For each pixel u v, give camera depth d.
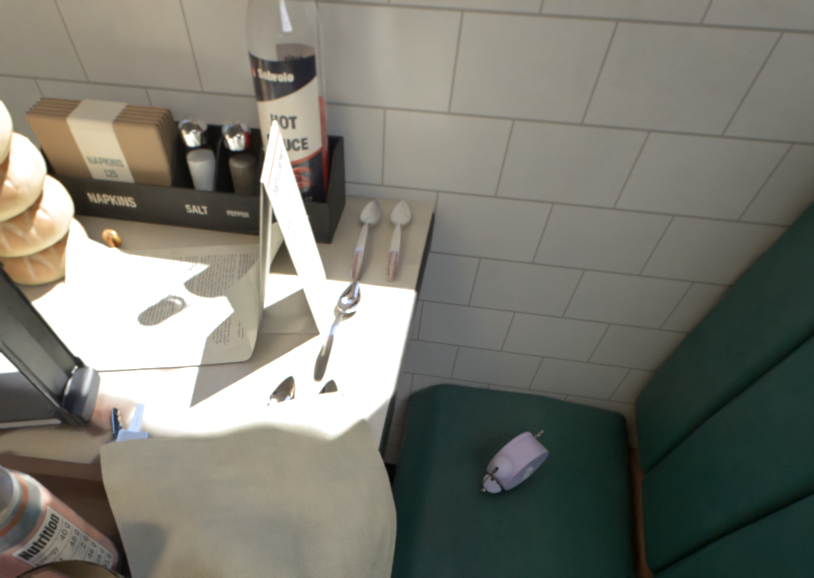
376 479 0.397
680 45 0.419
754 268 0.545
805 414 0.436
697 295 0.618
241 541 0.312
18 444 0.416
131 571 0.340
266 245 0.437
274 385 0.444
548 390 0.819
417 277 0.512
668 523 0.604
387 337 0.471
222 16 0.461
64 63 0.522
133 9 0.469
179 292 0.503
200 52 0.490
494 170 0.534
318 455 0.388
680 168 0.499
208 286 0.507
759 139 0.466
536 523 0.695
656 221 0.549
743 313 0.546
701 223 0.542
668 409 0.657
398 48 0.457
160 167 0.515
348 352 0.462
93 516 0.380
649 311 0.651
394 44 0.455
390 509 0.397
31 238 0.465
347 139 0.535
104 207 0.551
